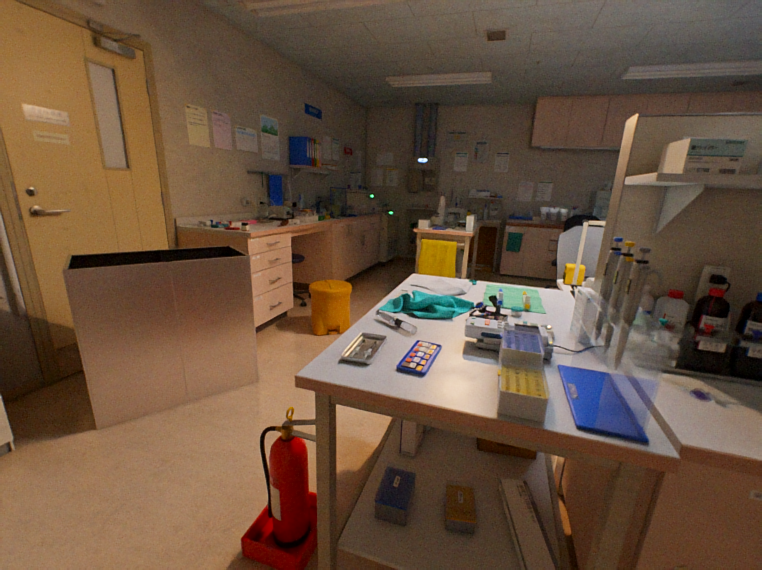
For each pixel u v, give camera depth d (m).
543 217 5.211
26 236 1.851
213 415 1.833
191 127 2.732
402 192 6.047
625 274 0.663
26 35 1.758
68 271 1.490
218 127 2.982
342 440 1.696
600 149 4.819
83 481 1.402
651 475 0.716
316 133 4.482
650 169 1.082
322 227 3.643
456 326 1.120
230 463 1.526
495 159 5.483
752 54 3.135
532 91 4.550
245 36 3.149
